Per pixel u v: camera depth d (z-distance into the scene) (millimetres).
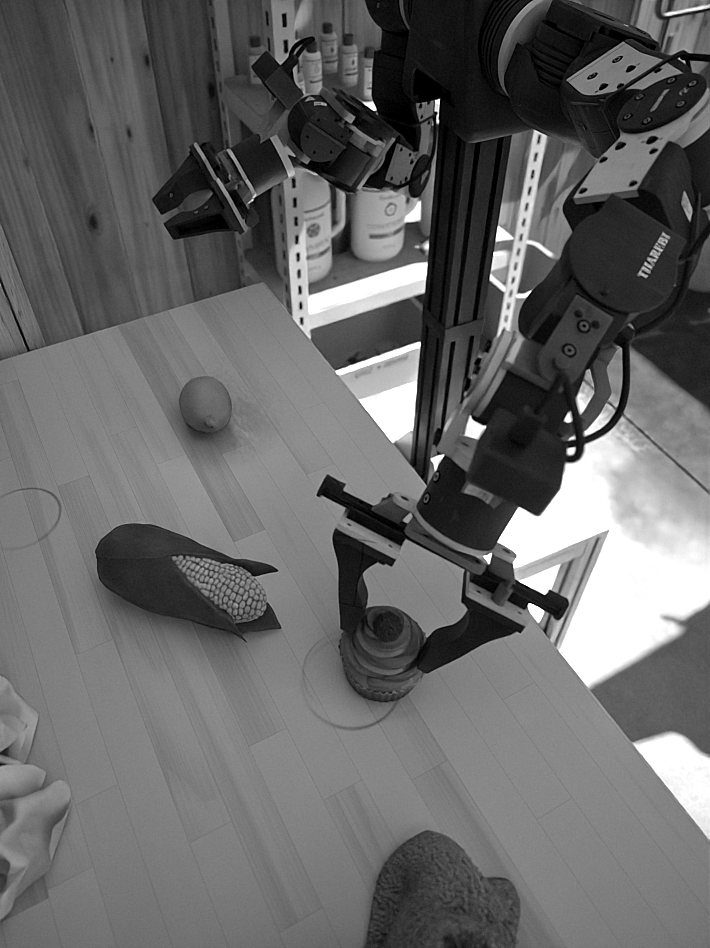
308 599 598
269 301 863
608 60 586
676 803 493
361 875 464
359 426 728
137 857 471
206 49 1465
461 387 1113
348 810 490
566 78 622
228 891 458
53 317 1689
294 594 601
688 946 438
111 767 508
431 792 498
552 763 511
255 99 1392
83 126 1450
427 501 465
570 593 1327
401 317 2037
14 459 698
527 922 447
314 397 755
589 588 1692
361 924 446
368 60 1340
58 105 1404
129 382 770
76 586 605
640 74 544
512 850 474
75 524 647
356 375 1820
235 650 568
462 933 404
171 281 1774
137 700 541
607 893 457
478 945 406
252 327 831
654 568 1728
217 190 777
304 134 798
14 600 596
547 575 1716
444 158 887
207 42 1457
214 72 1502
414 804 493
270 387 765
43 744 519
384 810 490
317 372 780
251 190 793
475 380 433
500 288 1950
